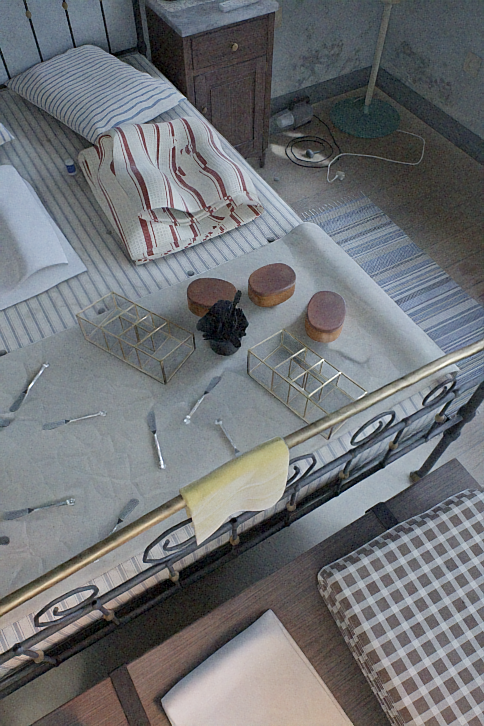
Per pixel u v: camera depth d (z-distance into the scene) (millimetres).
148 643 1494
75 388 1283
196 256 1534
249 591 1048
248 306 1425
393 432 1099
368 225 2431
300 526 1677
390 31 2832
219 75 2157
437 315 2141
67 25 2065
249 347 1351
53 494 1137
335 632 1008
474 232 2414
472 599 932
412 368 1306
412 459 1802
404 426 1108
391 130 2820
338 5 2618
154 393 1276
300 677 962
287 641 991
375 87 3082
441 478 1178
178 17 1988
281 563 1615
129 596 1134
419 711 842
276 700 942
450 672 871
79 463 1176
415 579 951
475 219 2462
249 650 961
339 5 2621
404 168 2669
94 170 1659
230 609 1030
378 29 2850
